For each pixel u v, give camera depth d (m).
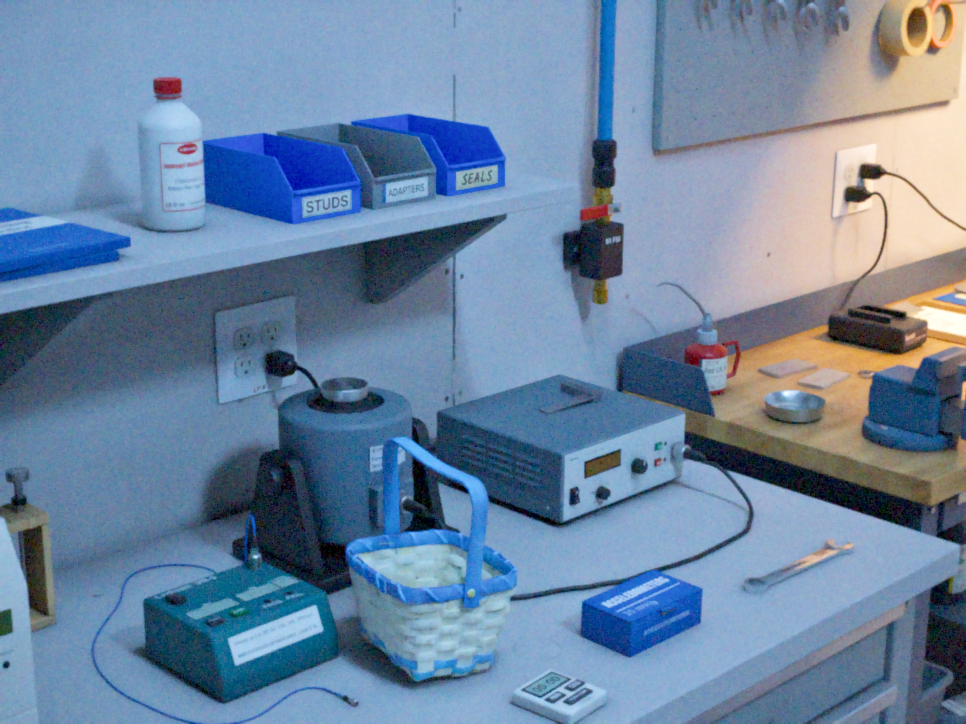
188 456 2.207
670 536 2.192
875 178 3.188
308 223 1.937
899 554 2.141
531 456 2.220
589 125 2.632
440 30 2.362
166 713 1.728
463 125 2.199
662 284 2.707
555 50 2.539
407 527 2.158
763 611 1.974
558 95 2.566
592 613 1.884
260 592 1.838
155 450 2.166
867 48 3.108
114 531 2.147
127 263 1.739
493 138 2.163
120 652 1.860
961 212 3.538
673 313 2.895
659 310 2.864
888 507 2.519
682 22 2.707
